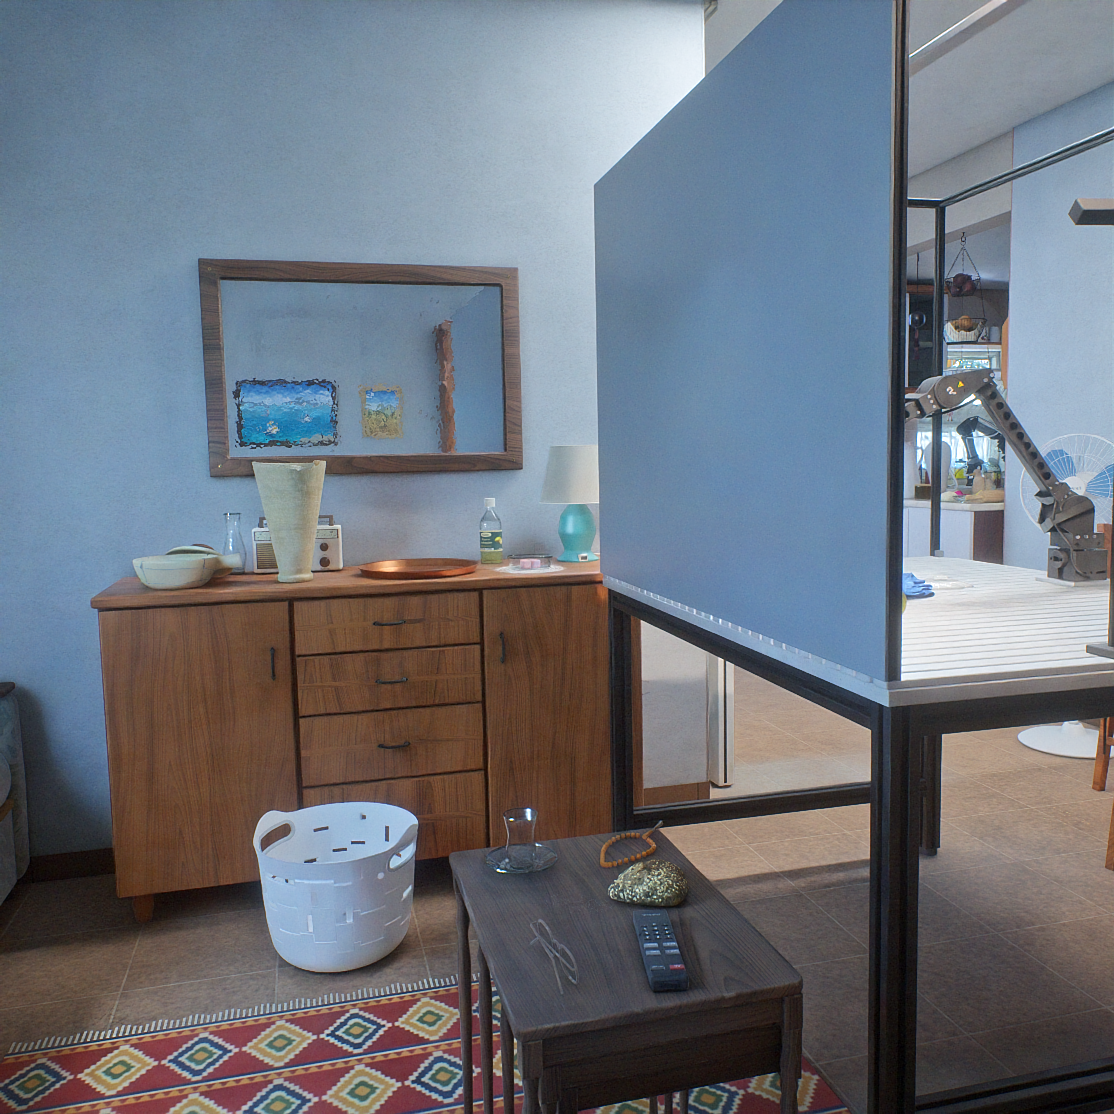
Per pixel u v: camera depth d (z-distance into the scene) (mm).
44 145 2597
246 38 2699
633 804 2565
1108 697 1402
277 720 2469
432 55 2828
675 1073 1222
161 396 2724
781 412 1531
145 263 2684
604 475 2469
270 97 2728
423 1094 1790
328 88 2764
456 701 2582
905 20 1210
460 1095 1785
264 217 2751
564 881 1468
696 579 1904
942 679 1312
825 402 1400
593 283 3008
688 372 1897
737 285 1666
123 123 2640
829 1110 1723
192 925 2475
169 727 2404
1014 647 1491
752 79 1578
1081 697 1377
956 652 1463
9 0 2548
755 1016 1173
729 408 1720
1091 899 2514
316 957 2179
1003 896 2541
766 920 2438
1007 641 1538
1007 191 4449
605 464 2457
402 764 2560
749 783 3448
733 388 1700
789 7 1451
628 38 2969
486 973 1567
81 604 2719
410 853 2301
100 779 2772
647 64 2991
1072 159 4047
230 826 2462
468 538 2979
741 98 1620
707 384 1809
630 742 2546
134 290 2683
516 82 2895
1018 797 3255
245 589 2414
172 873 2437
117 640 2357
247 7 2693
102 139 2631
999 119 4255
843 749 3817
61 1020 2063
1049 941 2305
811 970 2199
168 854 2430
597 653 2670
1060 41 3447
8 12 2550
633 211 2167
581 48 2935
